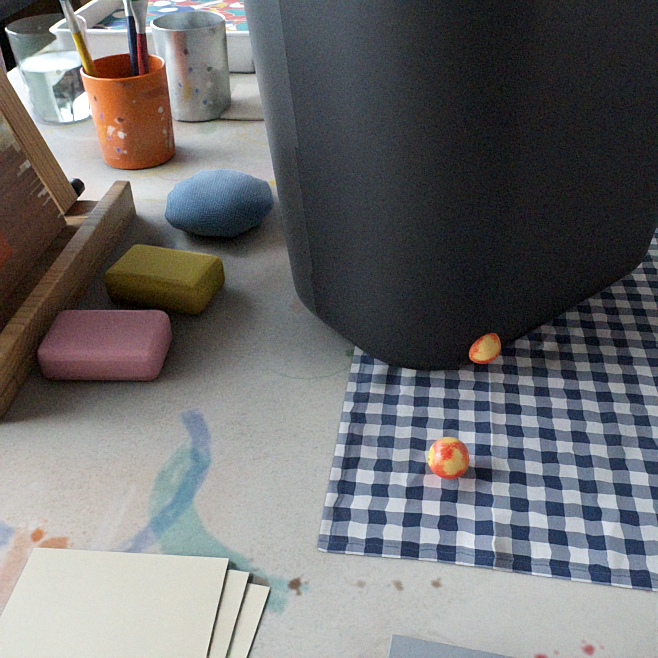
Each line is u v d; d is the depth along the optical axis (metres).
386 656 0.366
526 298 0.514
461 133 0.399
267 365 0.548
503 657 0.341
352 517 0.434
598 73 0.429
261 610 0.387
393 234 0.450
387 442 0.481
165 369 0.547
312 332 0.578
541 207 0.465
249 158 0.841
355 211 0.460
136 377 0.529
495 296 0.487
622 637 0.371
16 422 0.507
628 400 0.506
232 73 1.079
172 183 0.795
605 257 0.558
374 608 0.387
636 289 0.611
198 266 0.603
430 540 0.419
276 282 0.636
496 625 0.378
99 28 1.164
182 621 0.381
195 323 0.592
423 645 0.347
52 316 0.575
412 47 0.372
